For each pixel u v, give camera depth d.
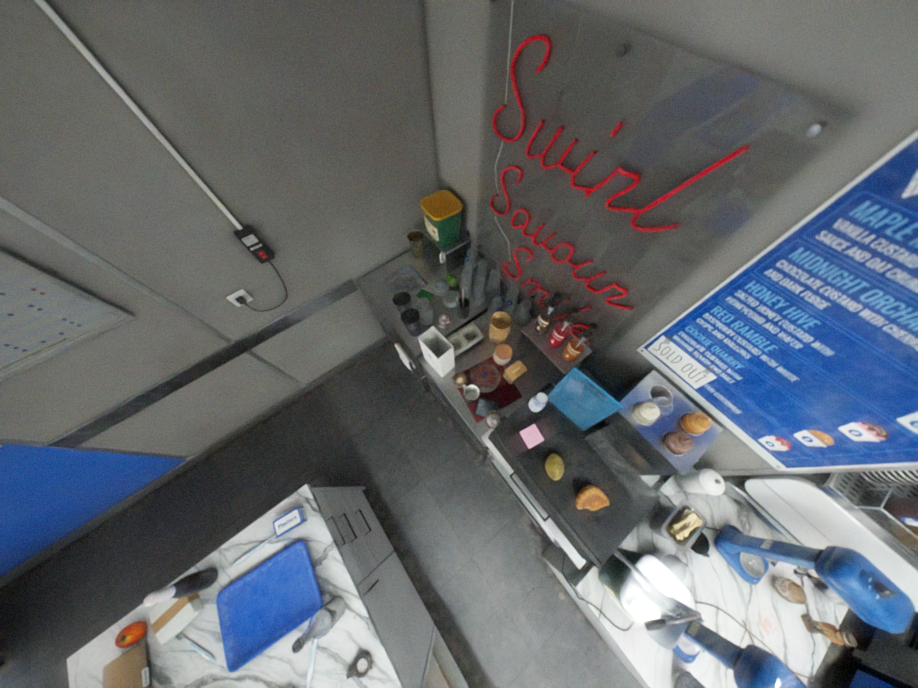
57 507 1.676
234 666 1.010
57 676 1.650
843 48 0.464
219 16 0.817
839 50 0.468
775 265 0.679
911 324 0.563
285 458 2.182
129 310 1.195
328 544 1.185
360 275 1.860
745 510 1.236
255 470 2.144
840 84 0.484
